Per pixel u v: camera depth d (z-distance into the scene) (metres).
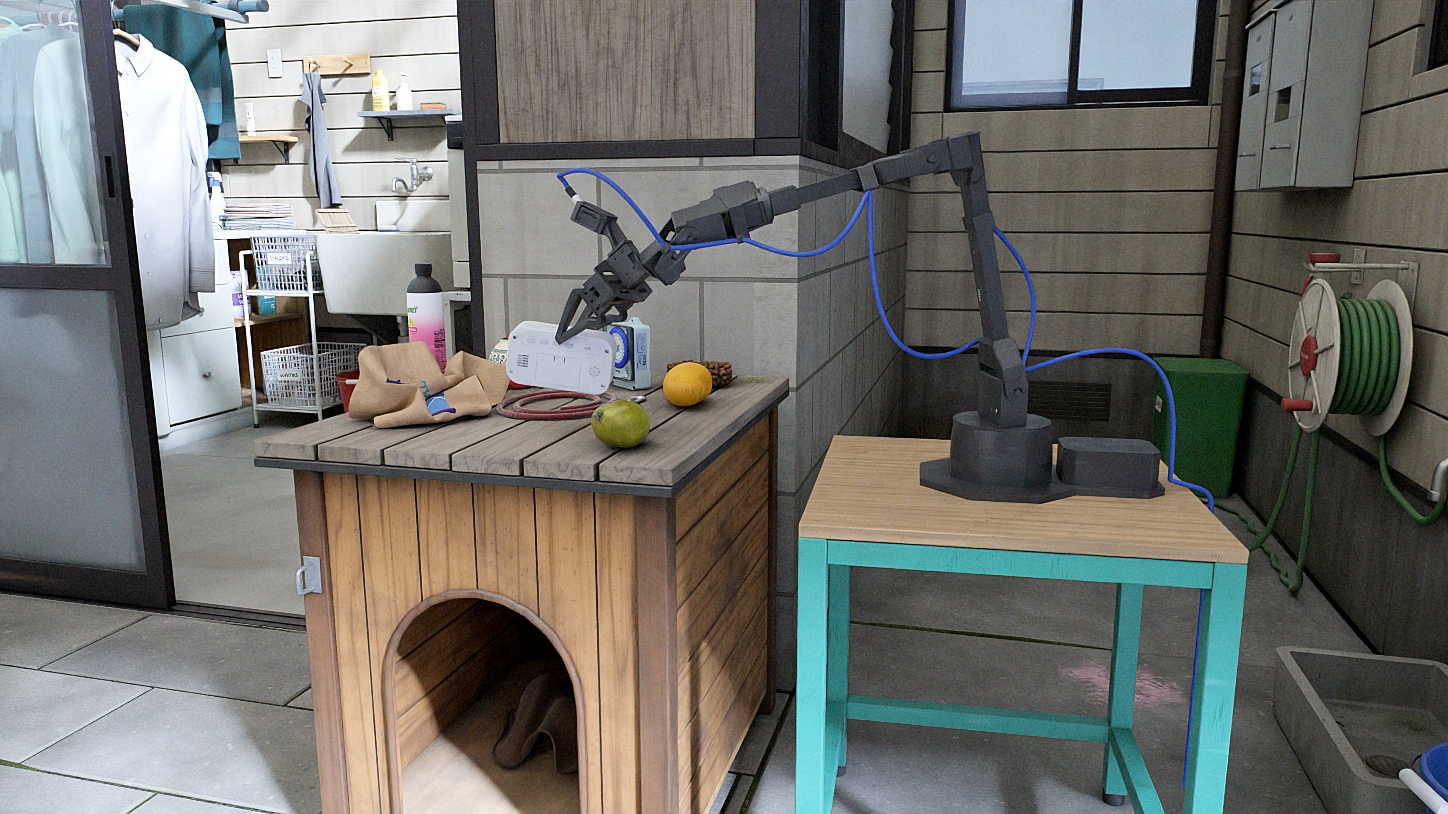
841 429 2.440
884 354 3.339
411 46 4.384
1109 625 2.269
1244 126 2.938
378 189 4.554
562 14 1.829
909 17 3.775
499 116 1.897
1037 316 3.897
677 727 1.277
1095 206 3.771
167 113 2.666
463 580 1.291
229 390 4.251
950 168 1.191
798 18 1.720
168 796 1.610
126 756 1.729
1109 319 3.830
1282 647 1.859
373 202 4.572
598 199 1.875
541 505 1.241
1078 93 3.797
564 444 1.259
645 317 1.893
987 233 1.232
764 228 1.802
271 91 4.607
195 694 1.952
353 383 4.178
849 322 2.486
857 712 1.633
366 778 1.392
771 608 1.826
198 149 2.752
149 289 2.627
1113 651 1.550
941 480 1.281
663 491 1.141
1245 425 3.308
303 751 1.744
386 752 1.374
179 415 3.995
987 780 1.650
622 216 1.869
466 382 1.442
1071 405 3.924
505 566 1.270
